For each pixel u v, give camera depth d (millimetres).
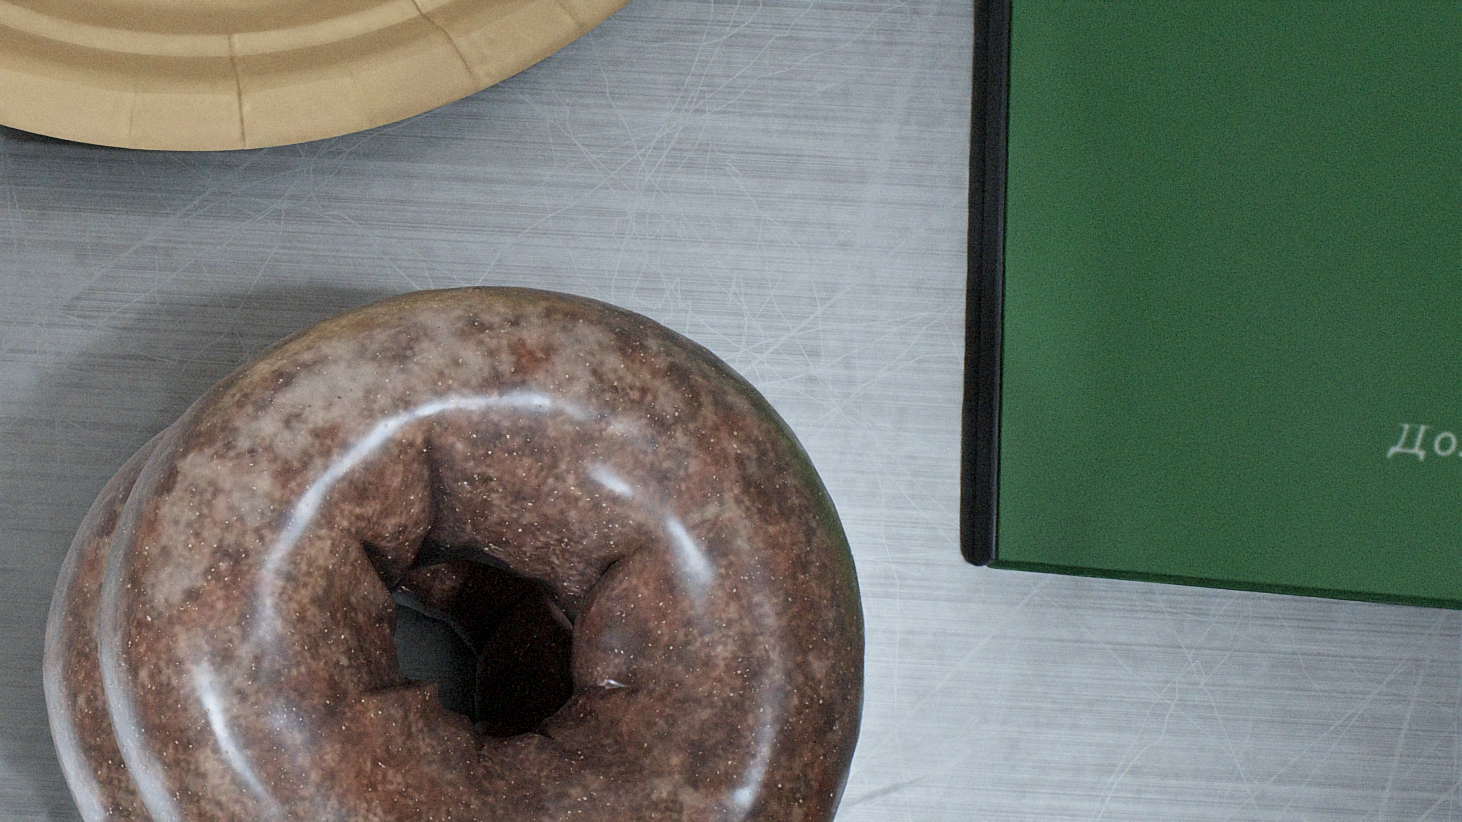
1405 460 496
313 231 513
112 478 479
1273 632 500
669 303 511
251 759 410
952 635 500
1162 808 494
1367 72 510
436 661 498
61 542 502
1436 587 492
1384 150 507
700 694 415
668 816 409
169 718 415
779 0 522
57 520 502
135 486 437
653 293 511
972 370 509
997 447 497
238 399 426
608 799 412
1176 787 495
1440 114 508
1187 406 498
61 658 467
